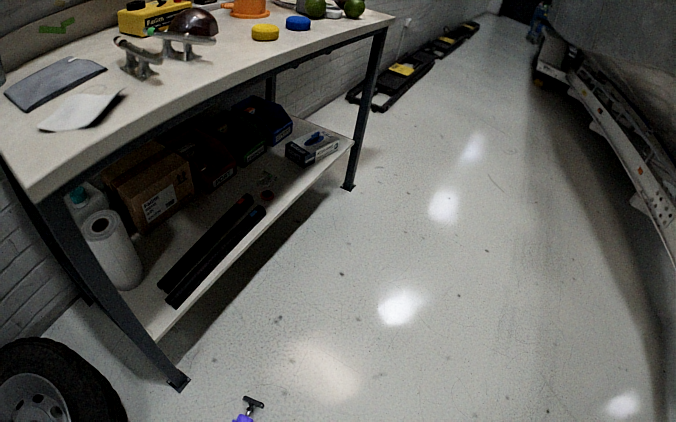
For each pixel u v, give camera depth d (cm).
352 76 260.4
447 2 430.6
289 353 110.1
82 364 74.9
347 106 244.3
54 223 37.1
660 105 143.5
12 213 69.1
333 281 134.8
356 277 138.1
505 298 141.4
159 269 90.9
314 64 198.9
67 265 85.6
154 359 74.3
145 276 88.2
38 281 85.1
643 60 130.0
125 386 88.3
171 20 71.3
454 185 195.5
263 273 131.7
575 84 310.8
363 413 98.9
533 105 335.7
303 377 104.8
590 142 300.9
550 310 139.6
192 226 104.7
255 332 113.3
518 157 237.6
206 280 91.8
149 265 91.1
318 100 227.8
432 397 105.6
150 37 68.2
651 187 153.8
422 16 353.6
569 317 137.9
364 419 97.5
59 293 95.8
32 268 81.5
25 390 65.0
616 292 153.8
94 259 46.8
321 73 212.7
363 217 163.7
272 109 148.9
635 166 175.7
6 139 34.6
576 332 132.0
